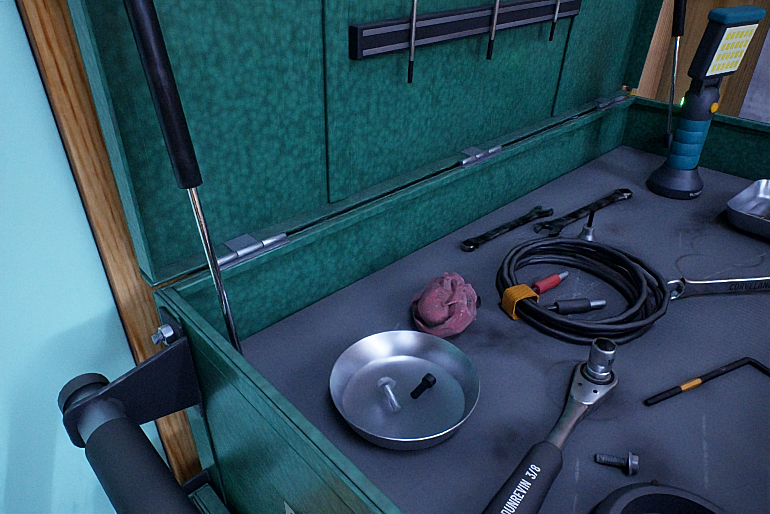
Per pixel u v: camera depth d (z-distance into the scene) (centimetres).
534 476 33.2
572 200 70.0
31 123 36.8
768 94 97.3
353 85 47.0
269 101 41.9
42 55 34.9
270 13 38.8
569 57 68.8
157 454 31.7
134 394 36.0
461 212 63.1
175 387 38.1
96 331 45.9
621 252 54.2
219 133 40.1
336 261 51.7
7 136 36.2
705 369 43.8
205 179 41.0
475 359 44.9
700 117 65.7
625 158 82.2
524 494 32.2
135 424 33.3
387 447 36.0
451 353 42.0
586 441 37.8
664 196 70.8
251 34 38.5
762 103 98.2
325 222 48.7
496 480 35.2
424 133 56.4
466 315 45.4
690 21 89.2
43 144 37.8
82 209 41.3
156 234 40.1
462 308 45.3
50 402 45.6
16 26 34.2
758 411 40.1
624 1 73.3
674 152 69.0
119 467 30.0
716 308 50.7
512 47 60.4
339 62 44.2
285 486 33.7
